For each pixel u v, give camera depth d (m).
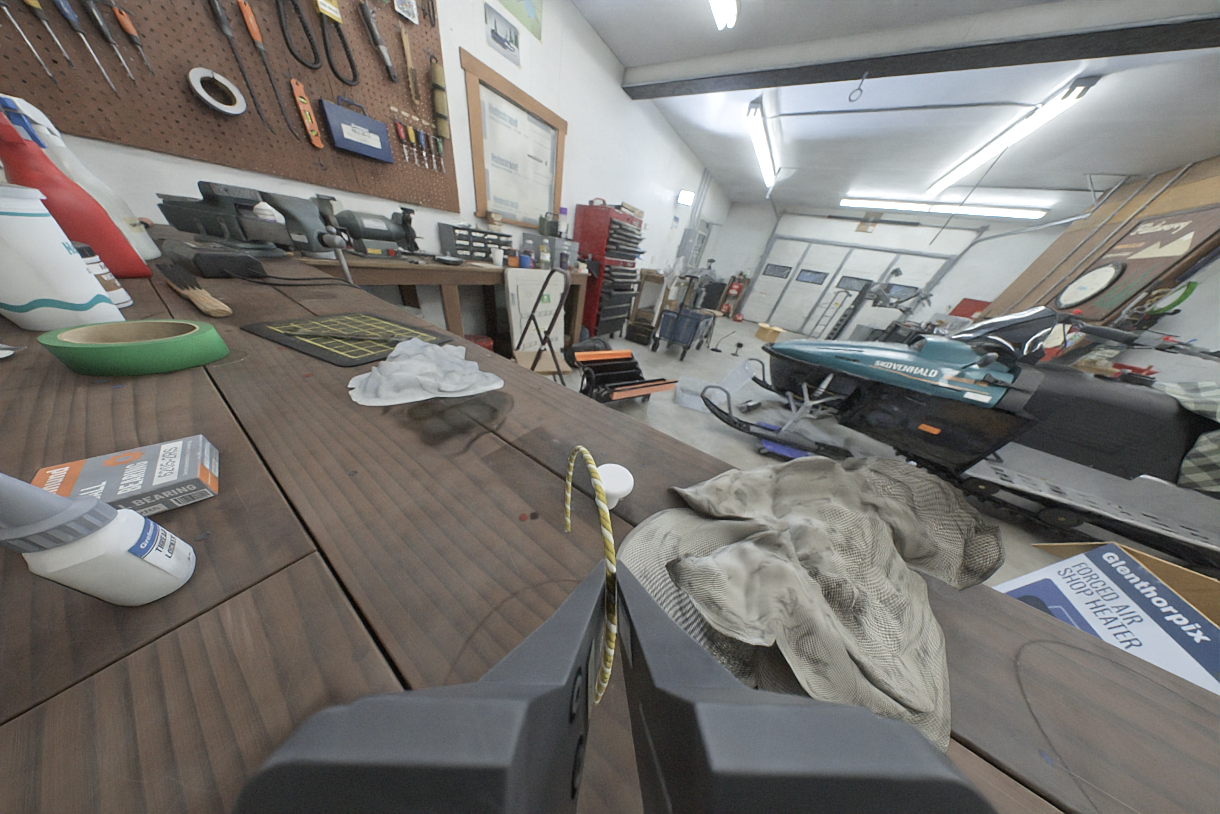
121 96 0.879
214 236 0.763
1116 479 1.257
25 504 0.098
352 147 1.275
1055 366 1.337
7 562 0.136
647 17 1.816
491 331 2.444
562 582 0.168
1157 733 0.149
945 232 4.730
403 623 0.139
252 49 1.013
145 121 0.926
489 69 1.603
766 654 0.148
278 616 0.134
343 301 0.573
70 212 0.429
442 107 1.459
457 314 1.608
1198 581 0.660
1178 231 2.088
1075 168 2.623
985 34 1.446
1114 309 2.204
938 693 0.148
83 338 0.272
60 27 0.779
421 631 0.138
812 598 0.149
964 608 0.194
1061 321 1.413
